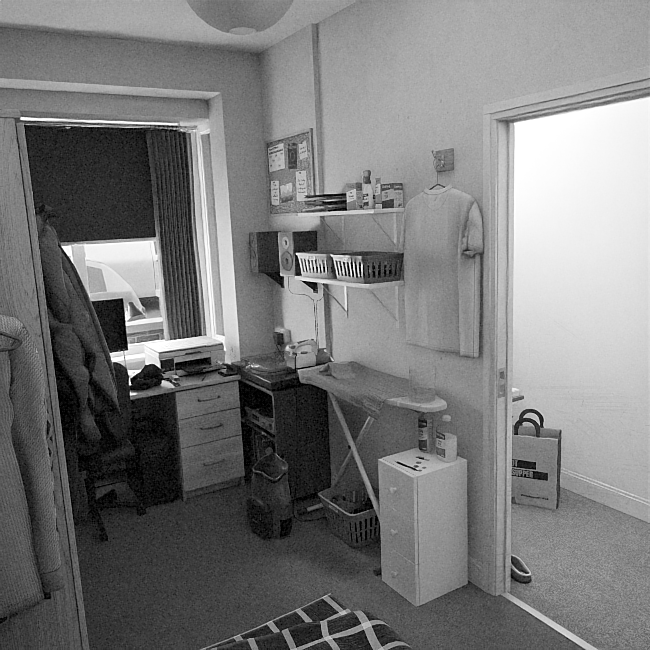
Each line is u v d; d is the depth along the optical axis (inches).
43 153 149.45
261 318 163.84
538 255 145.92
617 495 135.45
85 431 79.10
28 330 56.44
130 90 143.29
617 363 132.01
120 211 160.28
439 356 112.42
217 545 128.98
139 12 120.30
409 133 111.51
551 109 85.69
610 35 77.09
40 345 57.12
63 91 140.98
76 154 153.28
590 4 78.81
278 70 146.56
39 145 148.78
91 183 155.85
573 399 142.77
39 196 150.07
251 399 163.49
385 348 126.32
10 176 54.10
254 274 161.15
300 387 141.24
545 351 147.81
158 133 158.64
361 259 112.08
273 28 134.35
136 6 116.92
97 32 131.46
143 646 99.13
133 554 126.98
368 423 122.44
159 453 146.16
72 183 153.57
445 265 104.12
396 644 61.11
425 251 107.74
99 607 109.82
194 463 148.65
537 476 137.82
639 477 131.08
